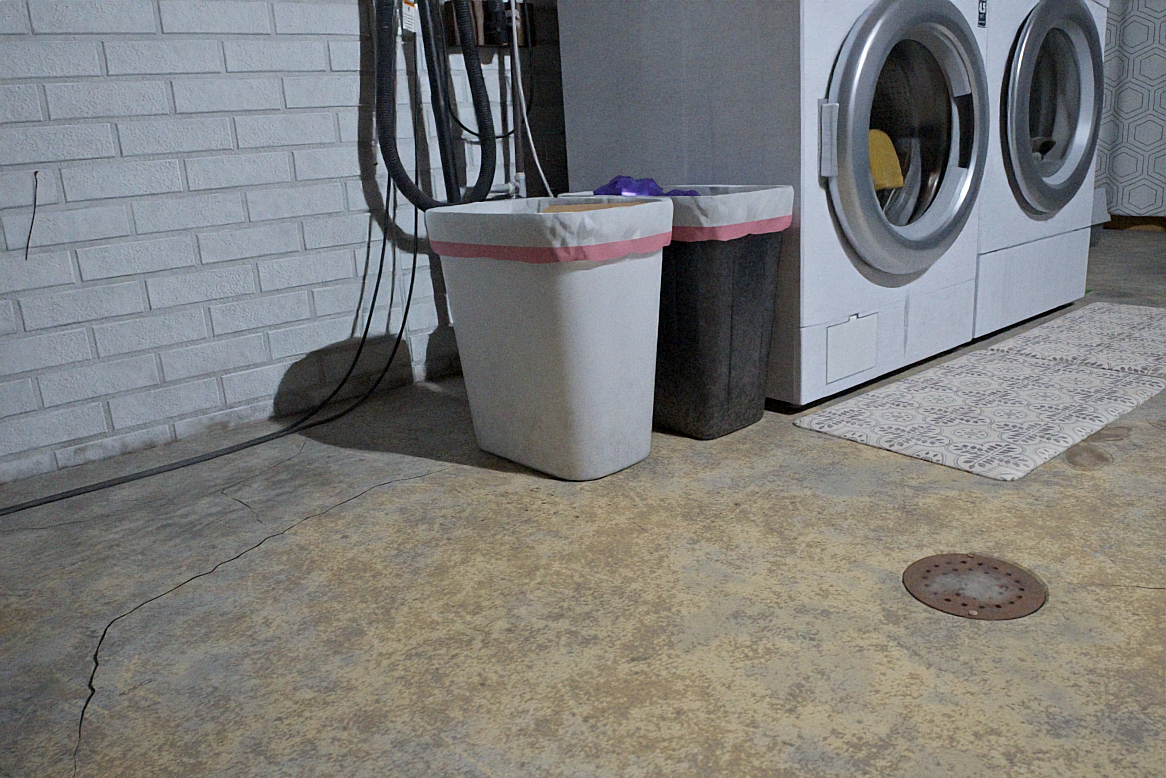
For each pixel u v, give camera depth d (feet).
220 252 5.807
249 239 5.915
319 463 5.272
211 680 3.091
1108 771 2.357
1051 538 3.721
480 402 5.110
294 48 5.870
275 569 3.926
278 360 6.215
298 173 6.048
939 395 5.669
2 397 5.126
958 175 6.048
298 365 6.302
